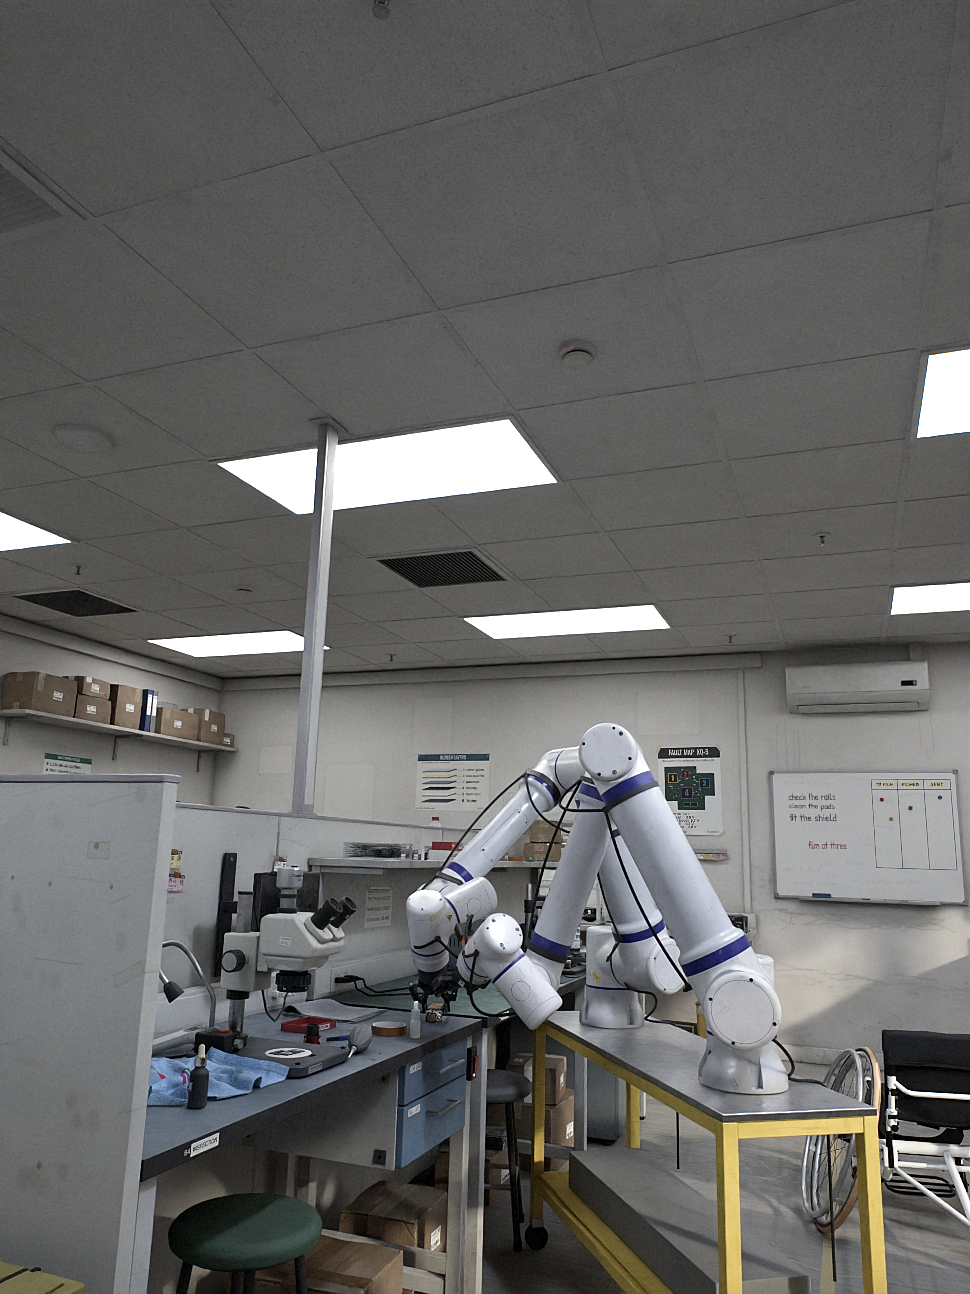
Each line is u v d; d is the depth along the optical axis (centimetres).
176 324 256.6
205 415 310.3
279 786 753.4
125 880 138.2
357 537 426.7
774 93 173.7
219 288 239.4
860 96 173.8
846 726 605.2
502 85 173.7
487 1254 284.3
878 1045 561.3
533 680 691.7
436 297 240.6
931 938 562.7
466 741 701.3
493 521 401.1
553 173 195.7
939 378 271.5
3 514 407.8
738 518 388.4
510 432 314.3
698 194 200.6
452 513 393.1
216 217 212.5
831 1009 574.5
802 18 157.8
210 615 578.9
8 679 585.3
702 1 155.5
